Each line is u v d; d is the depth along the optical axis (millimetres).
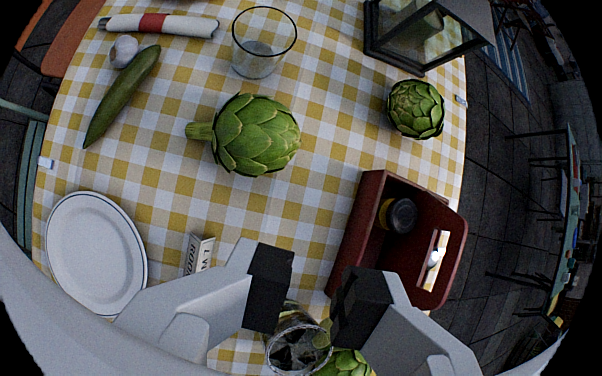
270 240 372
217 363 349
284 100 376
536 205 1891
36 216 264
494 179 1582
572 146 959
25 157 459
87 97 293
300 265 385
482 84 1567
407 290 323
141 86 319
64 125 282
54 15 728
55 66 473
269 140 269
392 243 391
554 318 1284
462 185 1459
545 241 2062
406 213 339
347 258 368
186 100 338
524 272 1857
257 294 56
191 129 319
